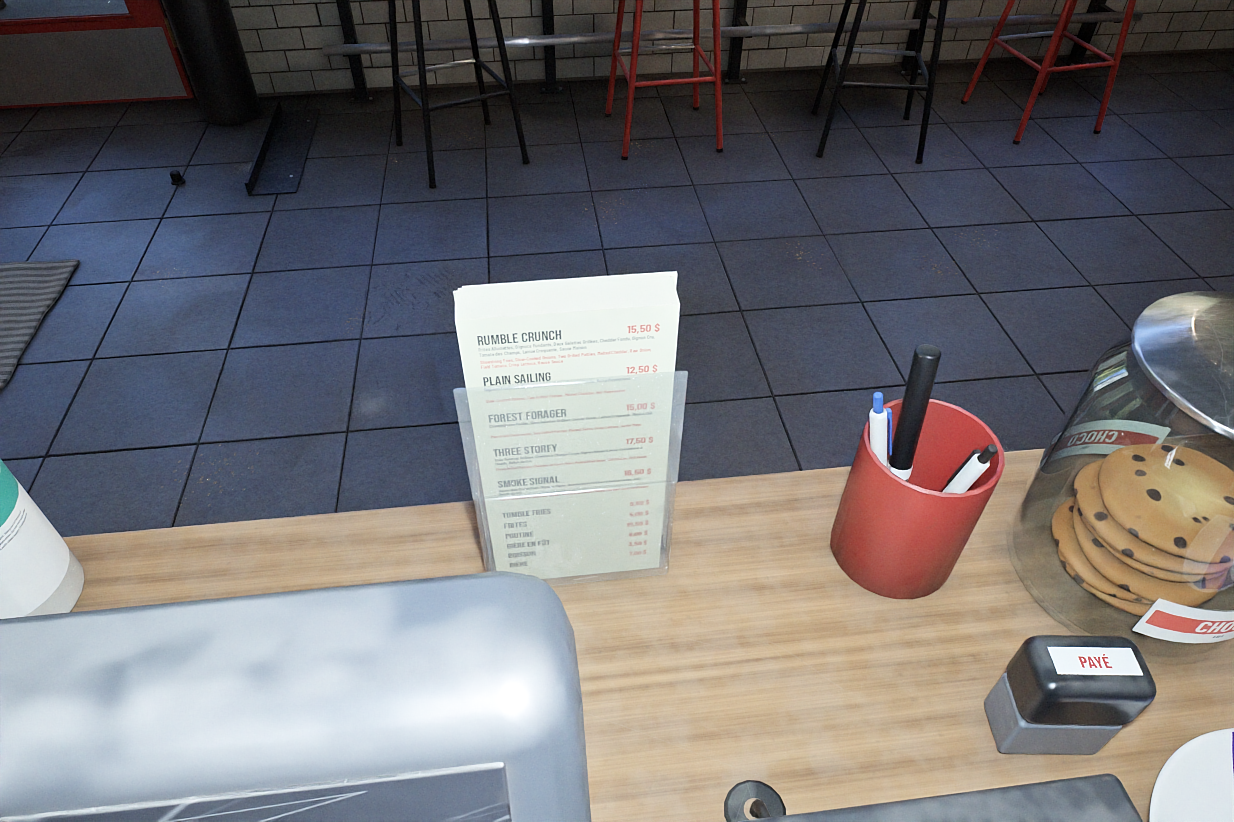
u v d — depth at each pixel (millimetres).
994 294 2230
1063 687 380
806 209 2538
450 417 1897
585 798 100
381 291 2240
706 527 541
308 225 2473
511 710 89
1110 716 391
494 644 94
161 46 2937
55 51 2906
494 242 2408
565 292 375
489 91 3137
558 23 3045
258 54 2997
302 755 87
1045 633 485
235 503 1718
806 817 288
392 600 105
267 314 2168
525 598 105
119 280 2277
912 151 2802
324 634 98
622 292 375
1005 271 2306
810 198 2583
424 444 1837
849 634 485
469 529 540
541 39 2861
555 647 97
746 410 1914
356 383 1979
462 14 2984
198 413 1907
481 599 104
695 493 561
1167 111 3027
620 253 2367
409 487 1749
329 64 3053
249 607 105
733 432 1864
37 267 2304
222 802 86
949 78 3226
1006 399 1941
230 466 1791
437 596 105
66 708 88
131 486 1751
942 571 486
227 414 1905
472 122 2953
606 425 418
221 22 2725
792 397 1944
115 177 2681
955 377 1994
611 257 2353
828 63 2849
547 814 92
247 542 532
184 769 86
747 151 2800
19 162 2753
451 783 88
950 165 2734
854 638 483
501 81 2615
